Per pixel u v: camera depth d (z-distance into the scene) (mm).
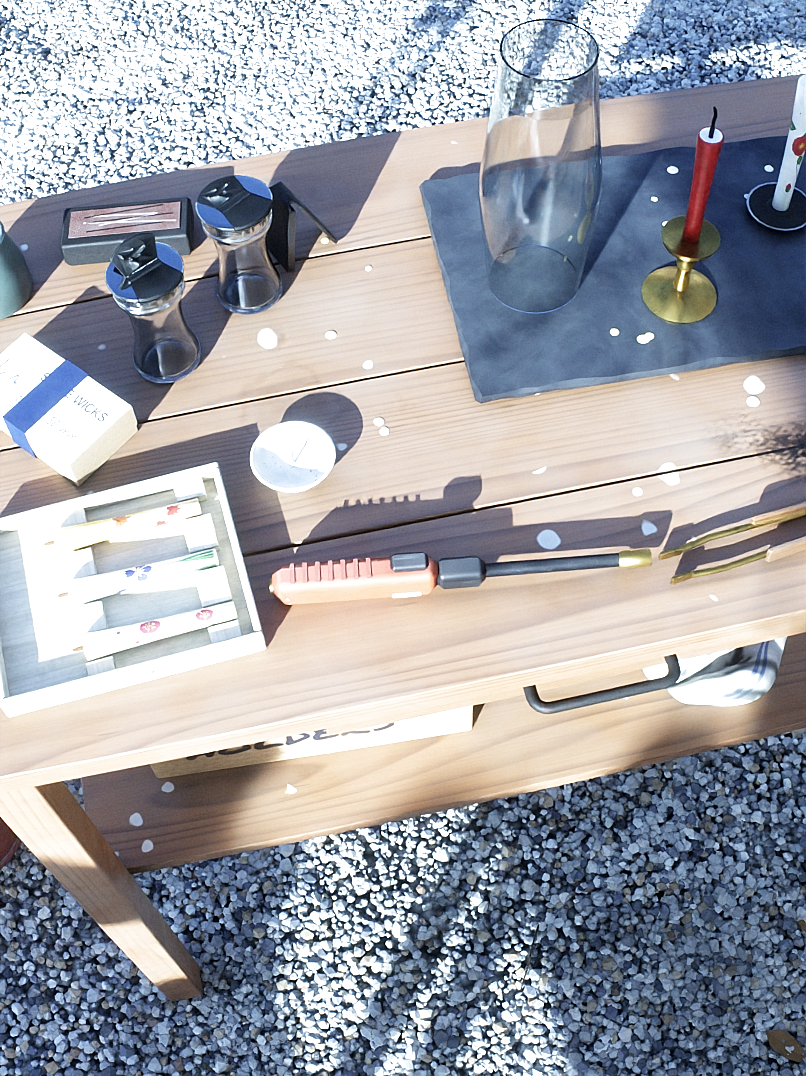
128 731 827
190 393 960
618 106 1107
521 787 1244
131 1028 1478
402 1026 1472
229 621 859
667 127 1093
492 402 950
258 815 1234
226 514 884
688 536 891
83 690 829
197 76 2297
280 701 836
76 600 856
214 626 849
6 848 1558
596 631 857
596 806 1604
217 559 871
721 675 1260
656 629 857
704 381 957
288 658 851
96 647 834
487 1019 1479
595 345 961
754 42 2340
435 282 1008
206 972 1514
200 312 999
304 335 985
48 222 1052
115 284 886
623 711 1280
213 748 840
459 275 997
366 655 851
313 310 997
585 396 951
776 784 1614
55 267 1026
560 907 1543
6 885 1575
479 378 948
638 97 1113
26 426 911
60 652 849
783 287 987
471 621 862
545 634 856
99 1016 1499
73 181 2169
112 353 981
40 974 1511
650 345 960
